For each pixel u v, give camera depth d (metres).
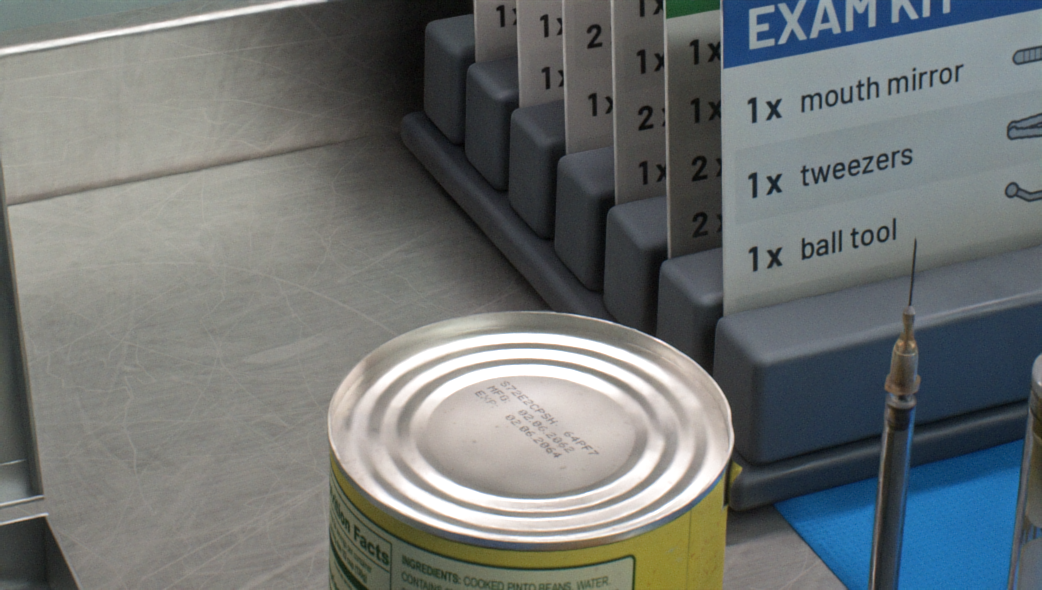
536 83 0.807
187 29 0.832
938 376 0.714
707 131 0.732
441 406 0.560
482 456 0.546
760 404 0.694
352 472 0.540
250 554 0.685
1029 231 0.746
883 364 0.705
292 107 0.857
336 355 0.762
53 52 0.817
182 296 0.785
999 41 0.726
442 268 0.802
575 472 0.542
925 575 0.684
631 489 0.537
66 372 0.751
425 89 0.852
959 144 0.730
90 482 0.708
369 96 0.867
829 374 0.699
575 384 0.568
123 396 0.742
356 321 0.777
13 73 0.815
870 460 0.713
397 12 0.859
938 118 0.725
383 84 0.867
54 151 0.830
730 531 0.698
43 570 0.669
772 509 0.706
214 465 0.716
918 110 0.722
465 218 0.827
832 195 0.718
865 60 0.711
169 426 0.730
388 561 0.531
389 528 0.528
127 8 0.908
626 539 0.523
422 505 0.531
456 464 0.543
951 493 0.714
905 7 0.712
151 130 0.840
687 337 0.721
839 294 0.716
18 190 0.830
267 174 0.846
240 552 0.685
